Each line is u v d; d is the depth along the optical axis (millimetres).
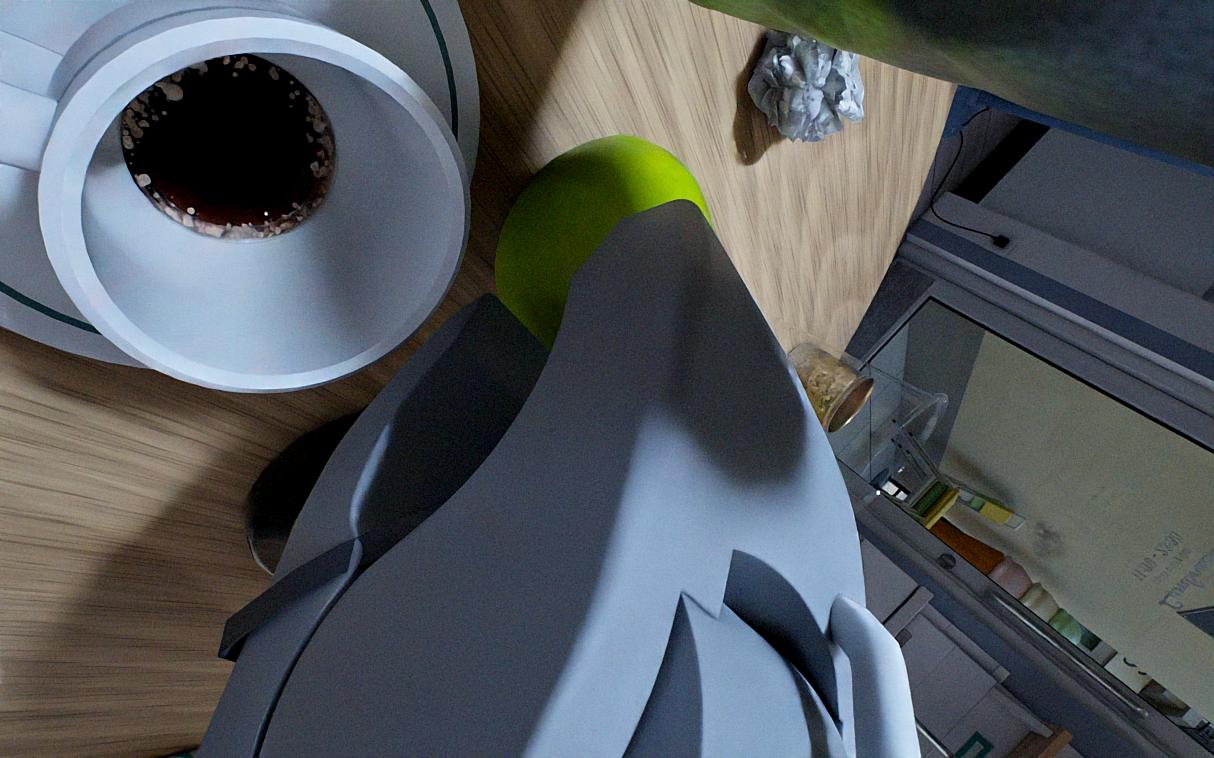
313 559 88
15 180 107
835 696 98
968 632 1712
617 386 74
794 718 77
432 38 134
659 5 178
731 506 76
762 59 212
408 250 122
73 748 212
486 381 129
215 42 72
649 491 62
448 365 122
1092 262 1972
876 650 88
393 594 74
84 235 80
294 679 75
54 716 198
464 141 153
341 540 90
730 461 77
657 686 60
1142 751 1504
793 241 310
